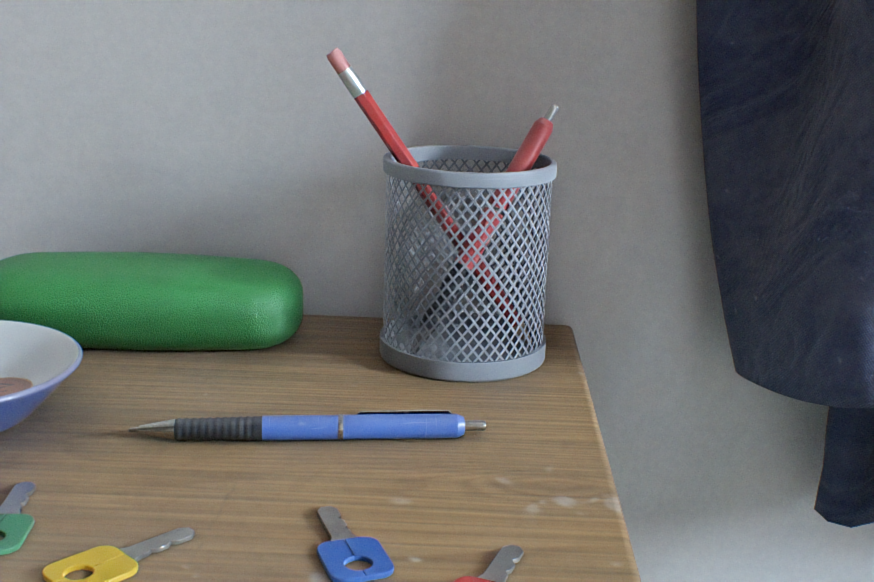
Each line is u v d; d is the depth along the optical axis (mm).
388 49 585
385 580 351
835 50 498
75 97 596
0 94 597
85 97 596
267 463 430
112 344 539
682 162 597
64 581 341
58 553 361
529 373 537
